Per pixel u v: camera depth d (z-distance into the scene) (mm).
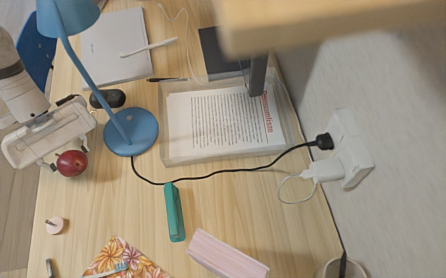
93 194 738
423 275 402
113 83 893
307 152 759
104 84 890
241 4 142
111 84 894
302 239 660
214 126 802
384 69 411
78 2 475
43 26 478
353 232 594
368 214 522
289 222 679
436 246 368
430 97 338
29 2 2299
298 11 138
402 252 441
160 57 943
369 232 529
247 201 707
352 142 496
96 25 1007
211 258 461
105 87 898
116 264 642
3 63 580
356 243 588
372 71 440
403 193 415
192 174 748
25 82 615
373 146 470
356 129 507
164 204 716
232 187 726
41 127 646
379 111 439
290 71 817
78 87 904
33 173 1600
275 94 850
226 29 138
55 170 703
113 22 1009
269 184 724
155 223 695
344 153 520
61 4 460
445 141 327
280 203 701
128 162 774
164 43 935
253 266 452
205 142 780
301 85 749
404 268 442
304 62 703
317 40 151
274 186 721
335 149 555
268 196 710
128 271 644
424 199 375
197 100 846
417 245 404
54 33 477
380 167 461
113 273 644
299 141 775
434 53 322
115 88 894
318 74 635
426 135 354
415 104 363
